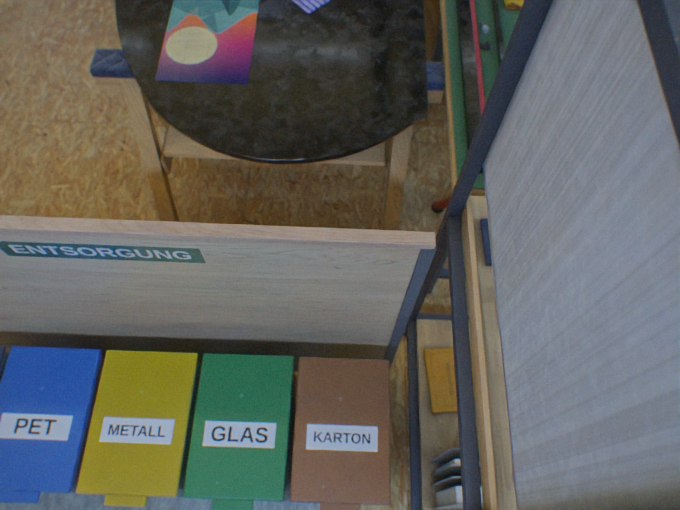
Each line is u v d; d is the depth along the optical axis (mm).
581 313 650
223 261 1172
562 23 738
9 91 2609
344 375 1475
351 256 1131
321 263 1166
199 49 1708
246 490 1349
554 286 733
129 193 2379
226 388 1454
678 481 456
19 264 1220
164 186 2055
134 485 1348
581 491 631
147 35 1730
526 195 856
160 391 1448
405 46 1733
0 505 1844
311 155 1546
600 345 600
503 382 1120
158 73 1662
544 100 795
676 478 459
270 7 1794
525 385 829
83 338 1704
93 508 1845
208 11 1780
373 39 1743
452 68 1686
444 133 2555
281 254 1133
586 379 630
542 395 761
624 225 559
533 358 800
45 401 1430
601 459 587
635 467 521
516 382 870
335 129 1587
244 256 1147
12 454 1373
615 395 564
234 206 2363
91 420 1414
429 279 1648
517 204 897
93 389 1462
